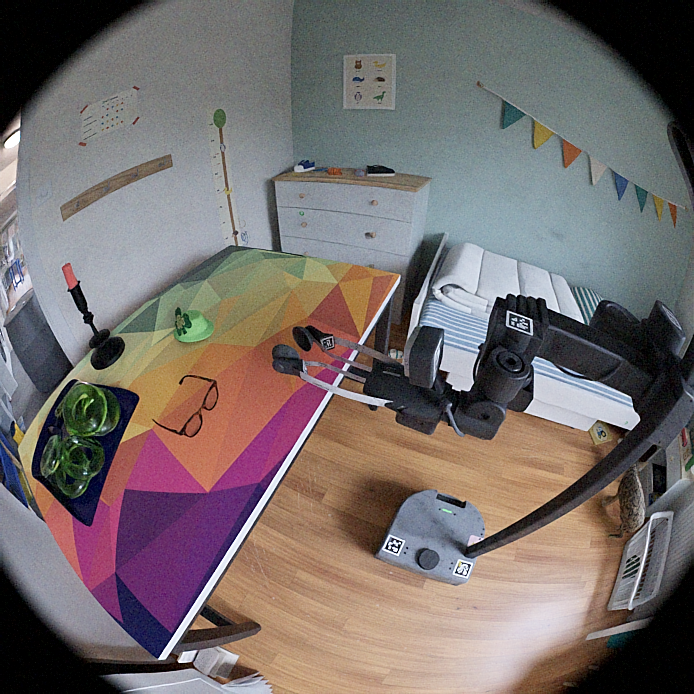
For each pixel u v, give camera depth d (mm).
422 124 1338
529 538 890
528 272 1326
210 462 465
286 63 1215
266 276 937
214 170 1245
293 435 514
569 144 961
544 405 1220
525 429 1300
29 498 693
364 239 1572
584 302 1277
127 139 697
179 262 1286
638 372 218
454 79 1037
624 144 665
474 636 604
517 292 1167
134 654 229
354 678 507
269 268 979
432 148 1423
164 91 689
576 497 350
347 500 1089
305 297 839
